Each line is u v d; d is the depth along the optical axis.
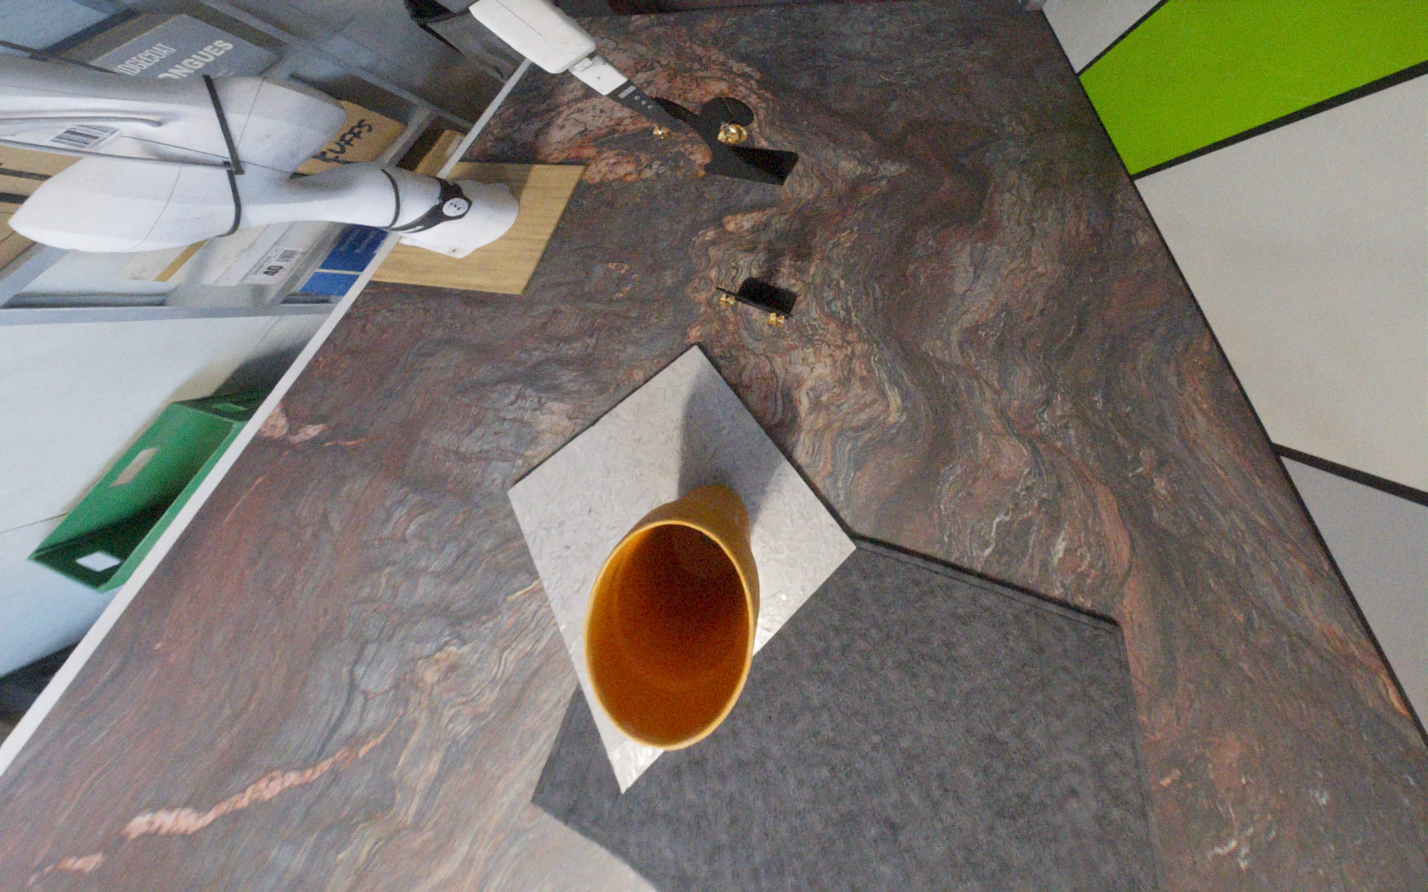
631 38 0.956
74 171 0.299
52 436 0.916
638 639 0.296
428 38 1.771
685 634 0.309
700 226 0.606
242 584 0.414
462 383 0.510
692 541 0.375
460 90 1.932
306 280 1.364
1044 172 0.582
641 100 0.219
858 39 0.834
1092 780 0.279
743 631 0.285
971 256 0.521
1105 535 0.353
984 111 0.668
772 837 0.282
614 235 0.617
